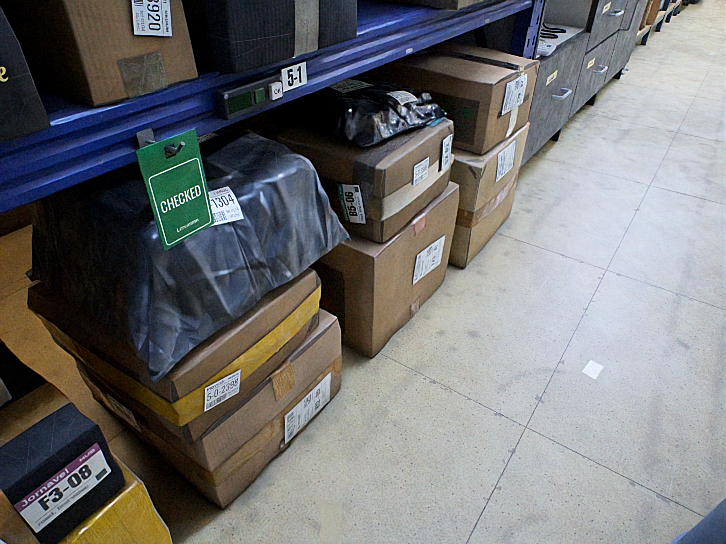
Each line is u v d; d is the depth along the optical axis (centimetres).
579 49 172.5
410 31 83.4
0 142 38.3
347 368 103.5
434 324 114.5
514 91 115.5
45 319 72.0
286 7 55.0
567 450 88.9
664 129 214.7
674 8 403.2
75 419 52.6
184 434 64.0
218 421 69.5
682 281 129.0
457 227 125.8
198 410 63.7
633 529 77.9
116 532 59.1
